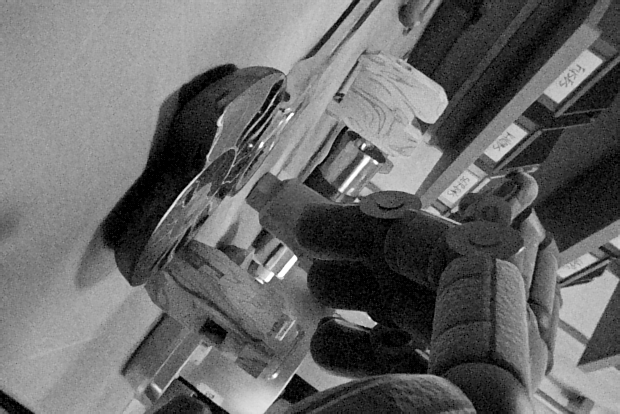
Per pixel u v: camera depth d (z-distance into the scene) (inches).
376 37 22.02
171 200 9.50
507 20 37.76
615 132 40.38
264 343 14.40
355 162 27.59
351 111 22.12
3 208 6.52
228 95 8.66
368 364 7.55
